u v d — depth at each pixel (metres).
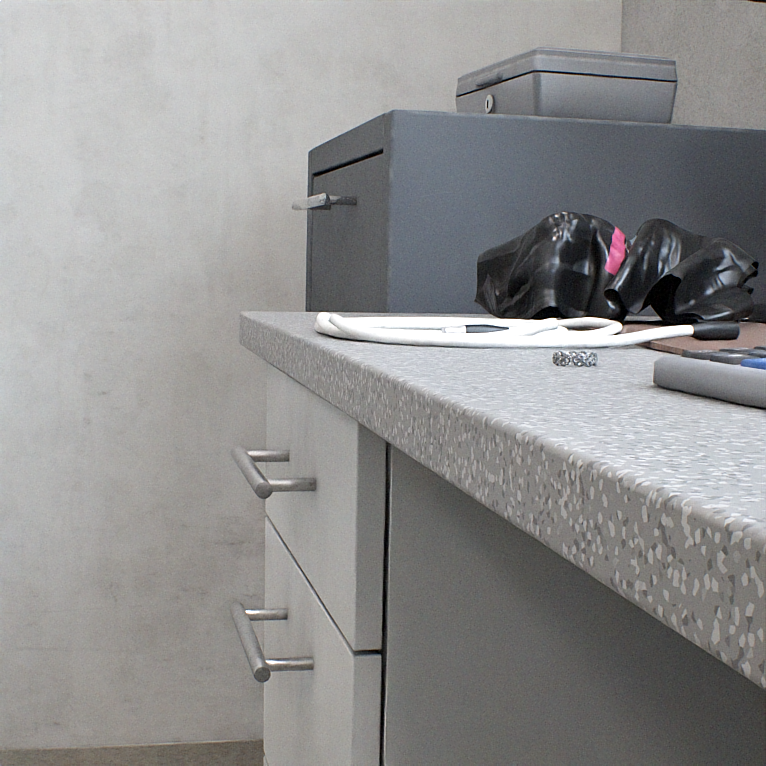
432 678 0.762
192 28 1.779
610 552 0.306
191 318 1.821
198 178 1.803
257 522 1.871
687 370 0.485
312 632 0.898
